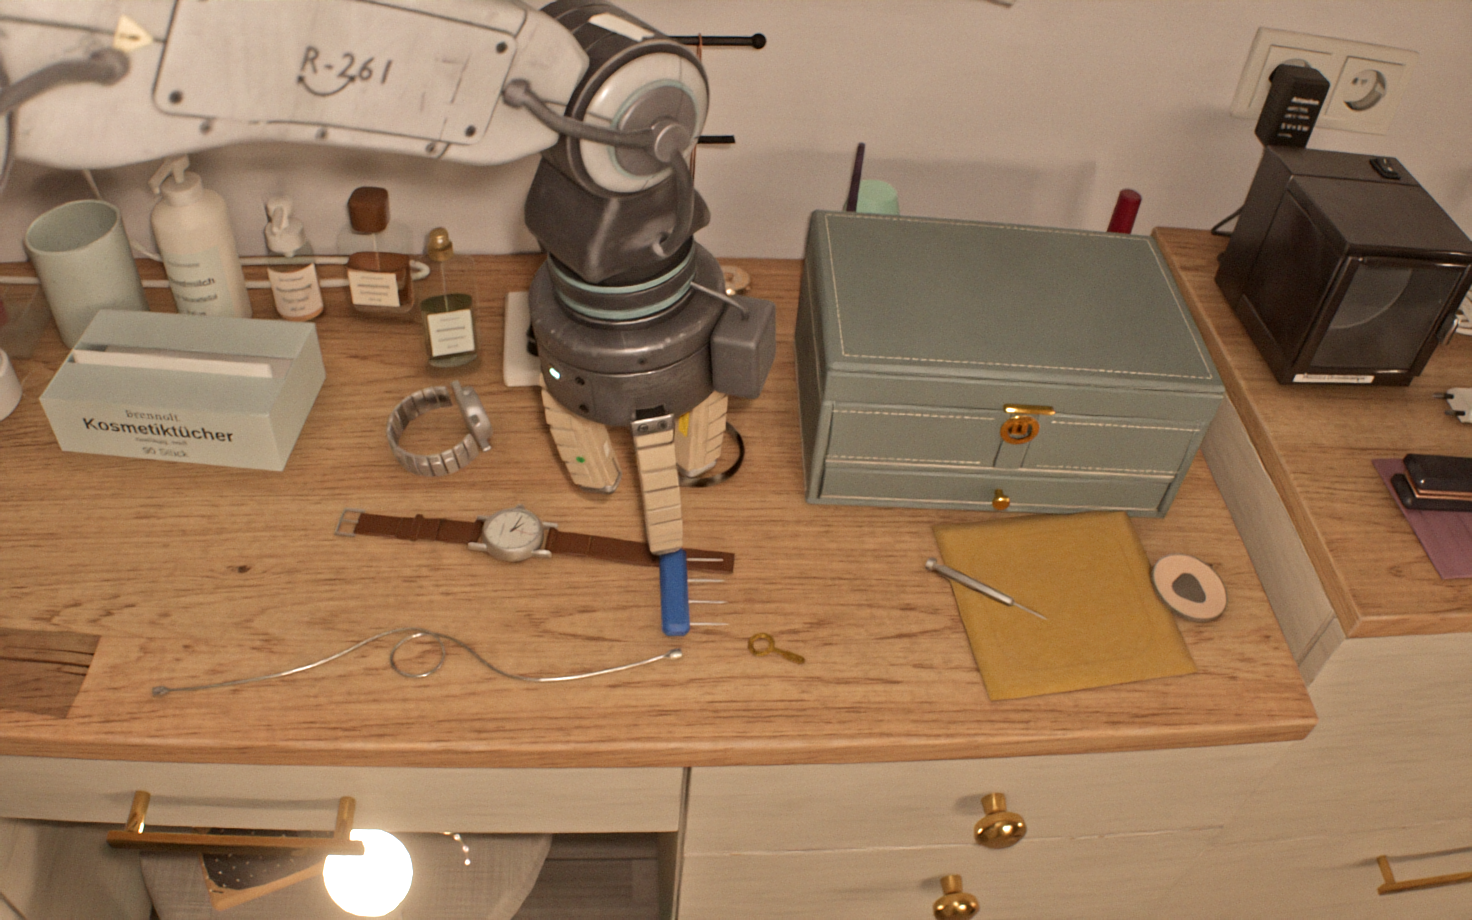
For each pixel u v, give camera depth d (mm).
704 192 914
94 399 716
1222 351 839
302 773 642
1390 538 711
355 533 717
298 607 675
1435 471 708
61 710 610
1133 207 856
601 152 413
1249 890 982
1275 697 678
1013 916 865
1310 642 719
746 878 775
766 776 671
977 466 738
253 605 674
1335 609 690
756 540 739
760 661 674
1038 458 733
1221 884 963
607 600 697
